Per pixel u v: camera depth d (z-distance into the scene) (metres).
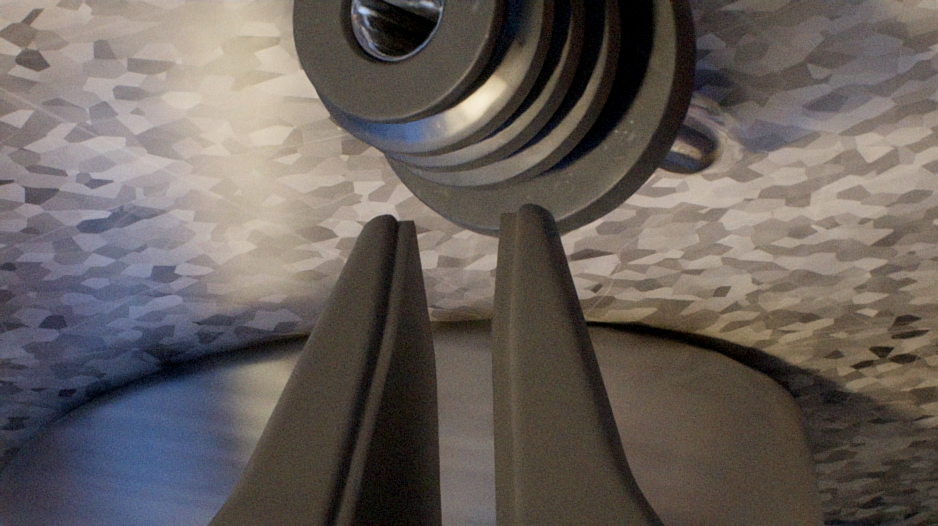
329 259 0.251
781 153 0.235
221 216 0.238
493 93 0.162
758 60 0.215
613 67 0.170
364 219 0.242
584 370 0.124
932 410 0.319
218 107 0.215
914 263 0.267
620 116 0.175
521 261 0.134
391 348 0.129
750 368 0.287
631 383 0.271
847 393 0.309
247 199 0.234
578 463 0.117
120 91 0.210
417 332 0.140
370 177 0.232
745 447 0.279
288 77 0.210
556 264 0.133
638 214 0.247
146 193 0.231
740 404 0.281
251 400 0.266
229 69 0.208
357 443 0.122
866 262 0.265
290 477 0.120
